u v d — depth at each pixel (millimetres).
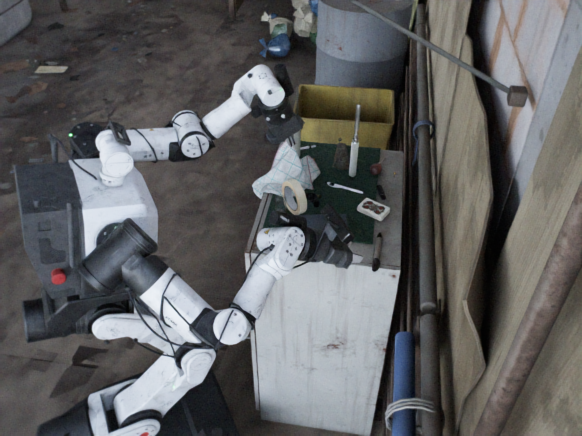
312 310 1746
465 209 1274
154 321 1599
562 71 865
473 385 1021
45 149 3657
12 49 4810
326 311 1738
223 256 2917
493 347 938
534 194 807
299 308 1750
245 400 2287
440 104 1892
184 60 4667
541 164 790
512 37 1238
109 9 5520
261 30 5149
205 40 4974
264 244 1394
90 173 1350
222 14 5438
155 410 1895
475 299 890
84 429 1819
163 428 2011
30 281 2776
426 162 1799
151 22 5277
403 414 1175
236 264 2873
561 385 630
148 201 1350
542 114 943
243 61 4658
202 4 5637
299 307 1746
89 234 1260
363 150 2018
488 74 1458
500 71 1321
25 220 1209
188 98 4180
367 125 2724
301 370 1962
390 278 1601
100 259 1171
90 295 1422
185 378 1801
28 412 2241
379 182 1883
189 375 1785
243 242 2998
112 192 1318
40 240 1255
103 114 3997
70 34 5056
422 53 2416
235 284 2769
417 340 1362
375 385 1949
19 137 3764
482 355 940
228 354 2456
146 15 5408
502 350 884
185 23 5264
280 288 1704
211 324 1219
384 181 1888
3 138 3754
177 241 3001
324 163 1958
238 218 3147
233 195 3303
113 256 1172
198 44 4909
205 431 1958
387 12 3152
